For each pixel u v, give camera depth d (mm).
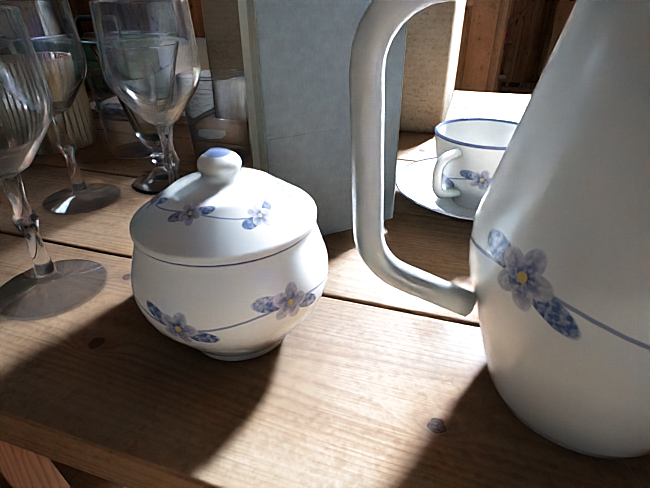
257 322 196
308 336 249
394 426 198
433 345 242
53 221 375
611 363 139
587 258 134
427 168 429
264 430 197
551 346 151
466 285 290
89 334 252
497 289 164
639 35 118
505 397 200
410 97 566
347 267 309
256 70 274
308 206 217
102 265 315
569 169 136
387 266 182
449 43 523
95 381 222
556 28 3745
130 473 193
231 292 189
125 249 334
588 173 131
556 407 170
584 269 135
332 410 206
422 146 537
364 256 181
